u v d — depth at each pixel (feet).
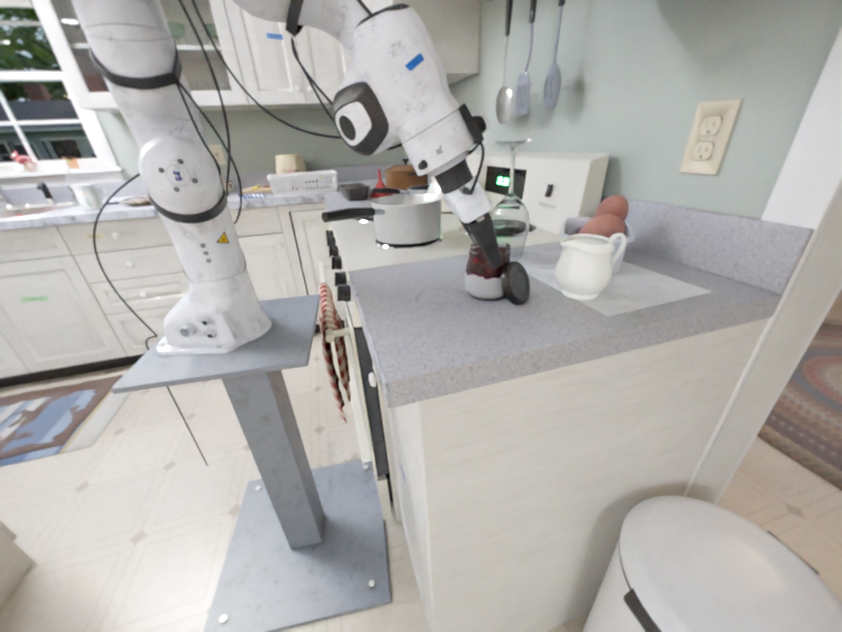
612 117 2.535
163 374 2.074
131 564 3.544
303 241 6.588
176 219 1.891
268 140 7.339
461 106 1.397
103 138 6.528
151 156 1.643
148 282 6.133
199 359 2.205
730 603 1.557
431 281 2.095
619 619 1.880
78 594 3.323
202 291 2.183
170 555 3.606
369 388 2.895
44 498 4.284
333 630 2.985
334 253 3.637
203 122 6.894
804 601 1.562
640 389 1.730
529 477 1.792
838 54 1.405
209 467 4.588
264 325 2.482
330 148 7.741
